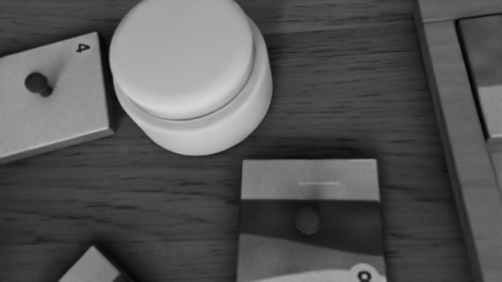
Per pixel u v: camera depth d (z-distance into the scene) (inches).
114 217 8.37
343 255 7.21
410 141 8.14
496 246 6.85
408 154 8.06
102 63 9.36
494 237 6.90
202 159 8.57
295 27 9.44
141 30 7.64
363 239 7.26
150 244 8.07
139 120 7.75
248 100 7.61
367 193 7.53
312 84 8.87
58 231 8.42
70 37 10.16
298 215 7.08
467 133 7.58
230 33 7.38
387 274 7.34
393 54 8.87
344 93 8.69
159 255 7.98
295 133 8.51
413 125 8.25
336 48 9.11
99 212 8.45
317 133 8.45
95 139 9.06
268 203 7.70
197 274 7.76
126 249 8.10
